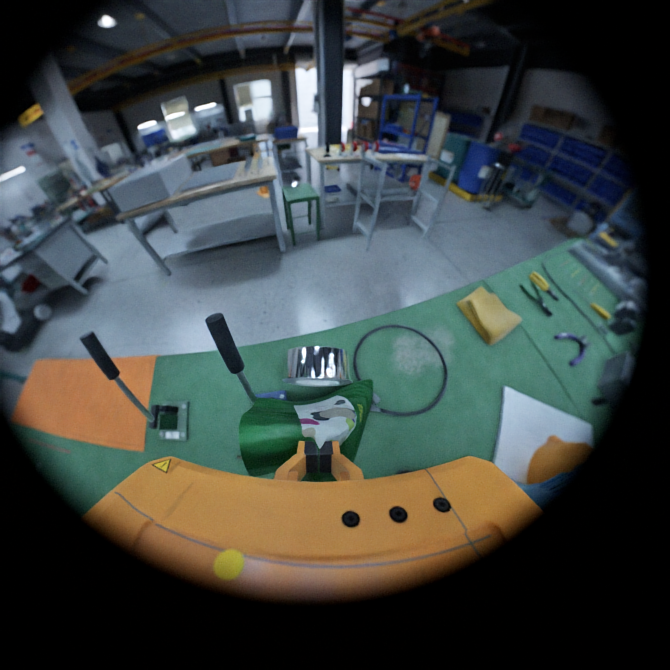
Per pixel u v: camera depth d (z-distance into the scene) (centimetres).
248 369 35.3
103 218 270.9
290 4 307.0
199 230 189.1
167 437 23.5
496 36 262.7
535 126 316.8
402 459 21.6
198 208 272.3
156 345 113.3
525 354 29.6
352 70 808.8
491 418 22.7
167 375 33.1
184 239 179.1
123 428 23.2
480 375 29.3
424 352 35.4
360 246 182.5
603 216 196.9
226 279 159.3
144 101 650.7
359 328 41.1
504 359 30.3
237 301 142.2
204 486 5.2
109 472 16.2
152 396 29.3
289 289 148.9
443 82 574.1
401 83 235.2
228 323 128.3
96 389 27.6
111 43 233.3
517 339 32.8
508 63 286.7
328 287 148.6
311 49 674.0
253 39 524.2
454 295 45.1
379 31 307.3
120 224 275.4
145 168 121.1
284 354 37.7
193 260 180.4
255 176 121.3
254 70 718.2
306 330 123.3
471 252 170.4
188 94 714.7
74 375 28.6
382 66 225.0
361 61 704.6
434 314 41.7
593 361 21.4
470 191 261.4
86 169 282.5
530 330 33.5
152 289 153.4
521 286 43.5
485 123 486.2
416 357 34.8
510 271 49.4
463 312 40.6
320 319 128.8
